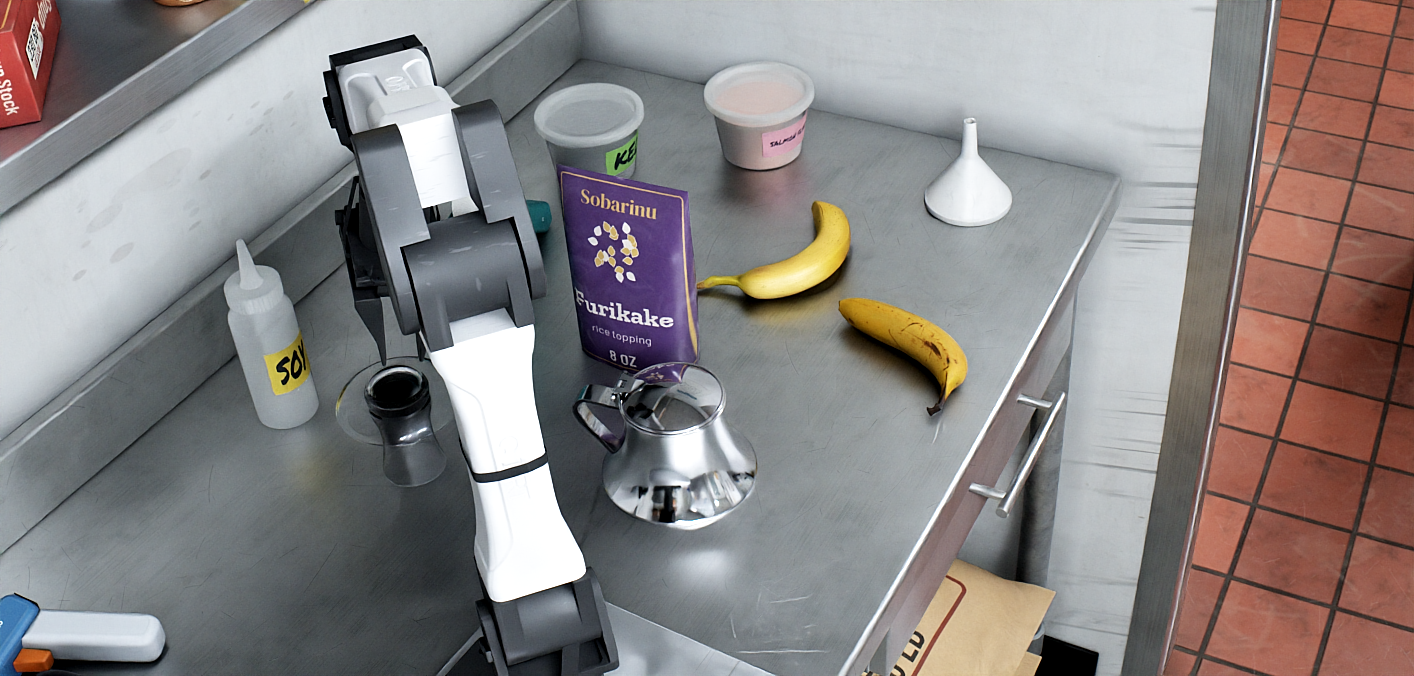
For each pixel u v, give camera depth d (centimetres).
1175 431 164.5
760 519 118.7
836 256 143.7
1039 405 138.8
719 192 160.4
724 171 163.8
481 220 90.1
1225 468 224.4
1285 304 255.4
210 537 124.6
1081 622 187.0
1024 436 178.5
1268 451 225.7
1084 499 177.3
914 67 163.9
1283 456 224.1
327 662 111.1
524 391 91.2
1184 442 164.4
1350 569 201.9
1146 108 149.1
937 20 159.4
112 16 103.1
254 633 114.5
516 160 171.3
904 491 119.0
